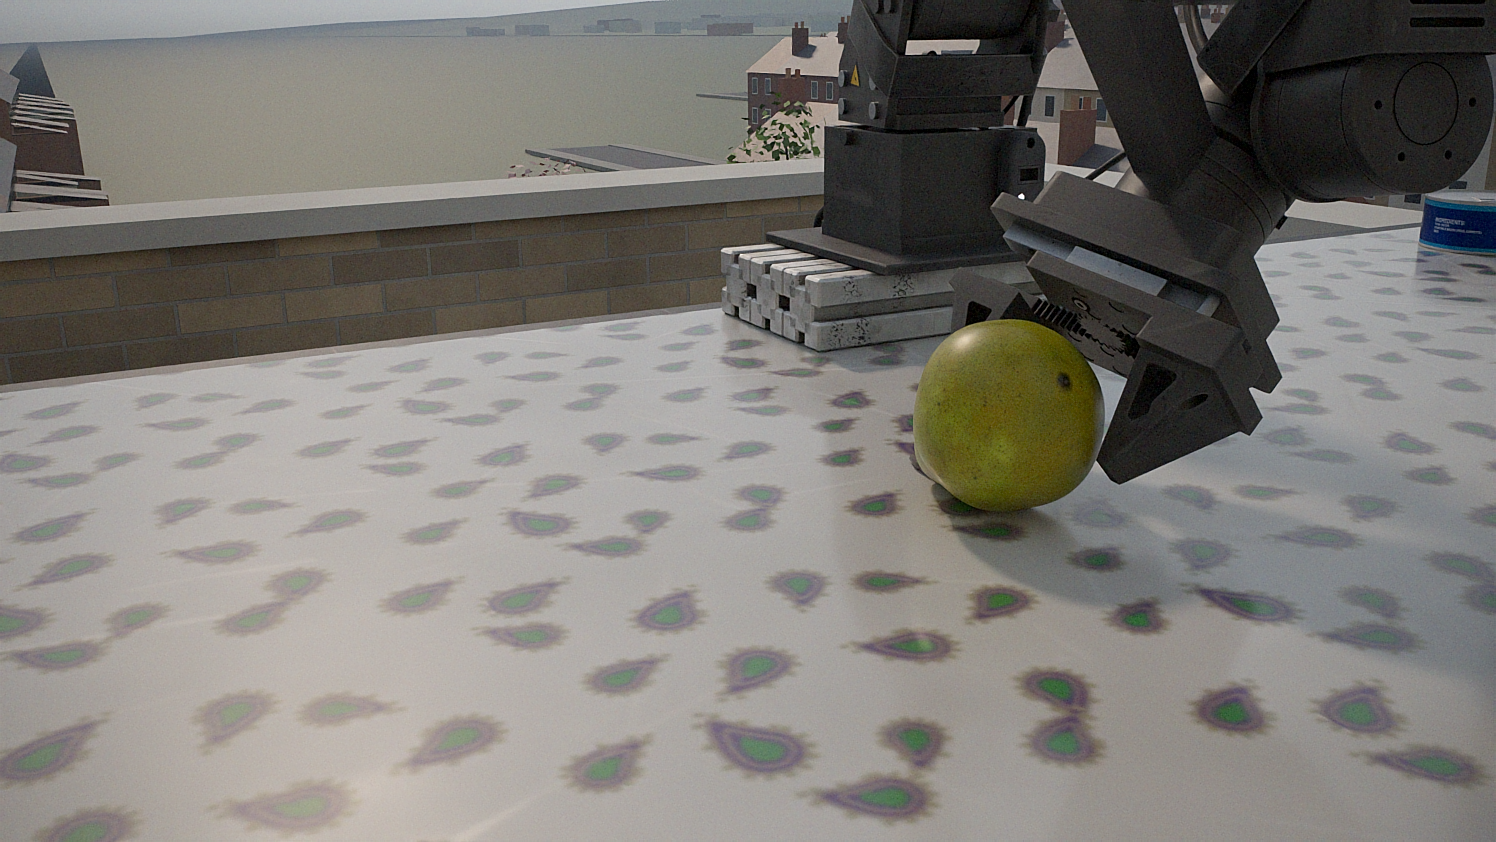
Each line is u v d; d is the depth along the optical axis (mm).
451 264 3036
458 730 324
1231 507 467
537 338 736
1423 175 409
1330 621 377
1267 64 434
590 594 402
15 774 306
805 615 386
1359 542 435
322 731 324
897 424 570
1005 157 732
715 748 315
